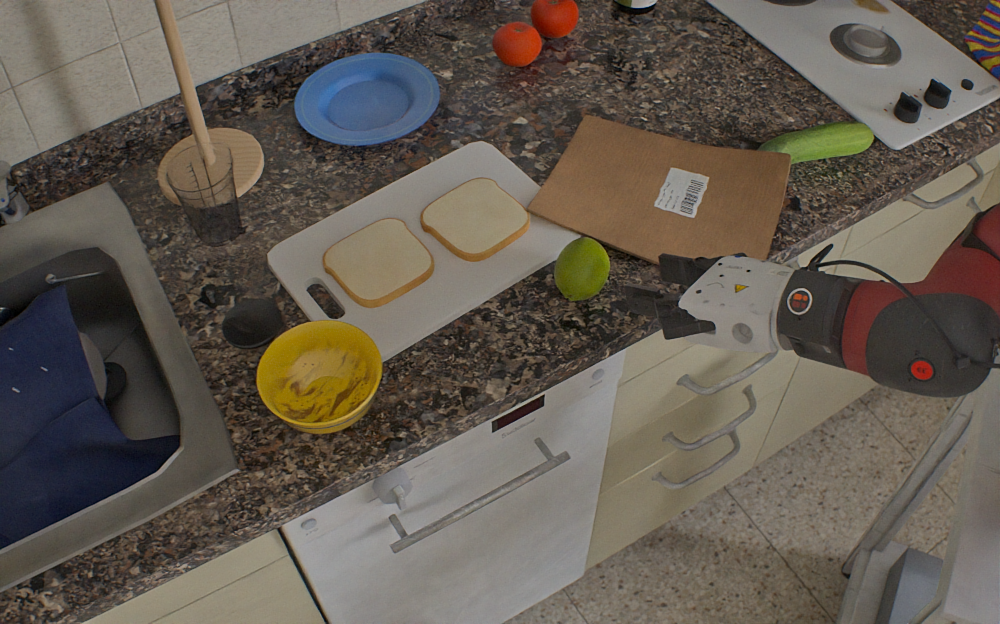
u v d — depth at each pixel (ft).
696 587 5.748
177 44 3.306
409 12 4.310
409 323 3.294
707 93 4.130
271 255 3.496
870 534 5.258
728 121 4.012
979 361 2.322
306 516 3.186
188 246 3.584
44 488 3.399
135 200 3.749
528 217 3.549
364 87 4.142
